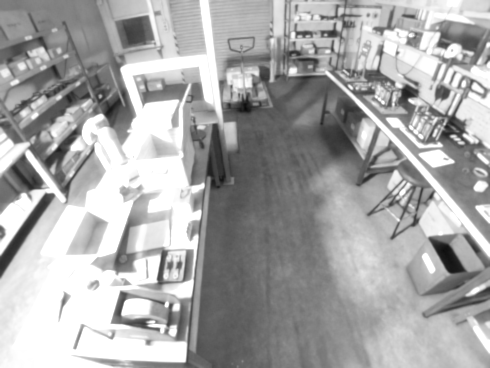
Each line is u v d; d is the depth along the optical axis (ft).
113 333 2.453
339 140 10.159
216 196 8.100
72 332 2.741
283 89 15.114
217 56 16.245
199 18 14.539
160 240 3.817
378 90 6.748
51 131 8.691
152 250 3.714
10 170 7.720
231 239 6.730
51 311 2.865
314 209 7.330
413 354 4.080
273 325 4.897
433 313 4.378
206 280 5.829
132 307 2.414
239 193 8.128
